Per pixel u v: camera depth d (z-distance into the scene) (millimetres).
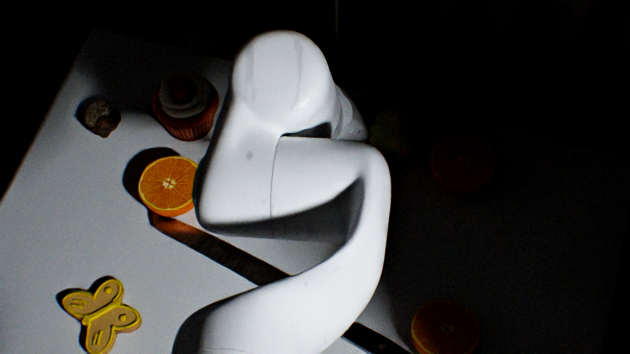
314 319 727
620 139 1427
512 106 1445
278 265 1234
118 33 1406
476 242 1244
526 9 1284
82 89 1362
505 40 1342
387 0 1344
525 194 1274
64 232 1261
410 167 1296
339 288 736
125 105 1349
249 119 813
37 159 1312
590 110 1422
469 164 1259
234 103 815
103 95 1357
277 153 804
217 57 1384
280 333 705
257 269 1222
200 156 1309
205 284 1224
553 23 1313
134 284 1226
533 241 1243
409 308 1205
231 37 1511
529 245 1241
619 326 1854
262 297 711
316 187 792
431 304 1175
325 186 792
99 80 1368
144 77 1369
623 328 1866
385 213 792
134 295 1219
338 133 931
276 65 813
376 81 1496
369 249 756
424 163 1298
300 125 825
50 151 1317
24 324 1205
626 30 1284
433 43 1398
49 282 1230
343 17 1407
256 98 811
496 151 1304
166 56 1385
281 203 796
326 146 808
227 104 820
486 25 1351
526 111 1464
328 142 814
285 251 1243
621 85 1354
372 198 775
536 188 1278
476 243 1243
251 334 693
